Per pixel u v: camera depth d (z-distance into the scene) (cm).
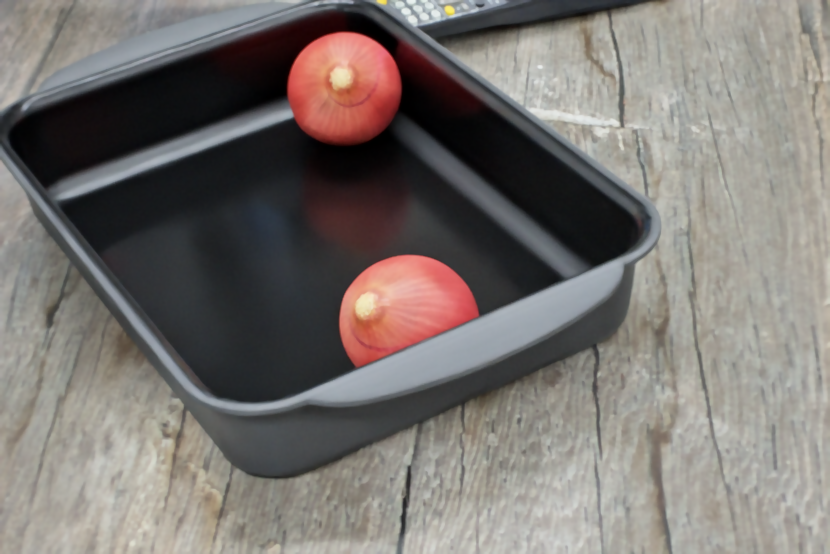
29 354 101.3
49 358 100.9
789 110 116.1
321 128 112.5
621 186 98.5
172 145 116.8
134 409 96.7
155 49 115.0
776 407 93.0
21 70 128.1
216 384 97.8
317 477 91.4
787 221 106.2
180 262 107.2
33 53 130.0
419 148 115.1
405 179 112.6
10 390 98.8
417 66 113.9
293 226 109.4
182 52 115.0
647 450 91.1
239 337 101.0
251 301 103.6
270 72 118.6
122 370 99.5
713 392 94.4
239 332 101.3
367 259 106.1
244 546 87.7
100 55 114.9
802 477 88.6
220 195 112.7
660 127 115.5
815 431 91.3
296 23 118.1
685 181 110.4
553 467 90.7
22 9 135.9
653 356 97.1
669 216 107.5
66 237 98.5
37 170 112.4
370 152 115.4
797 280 101.5
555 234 104.7
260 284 104.8
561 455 91.3
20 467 93.6
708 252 104.3
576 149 101.8
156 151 116.4
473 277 103.9
